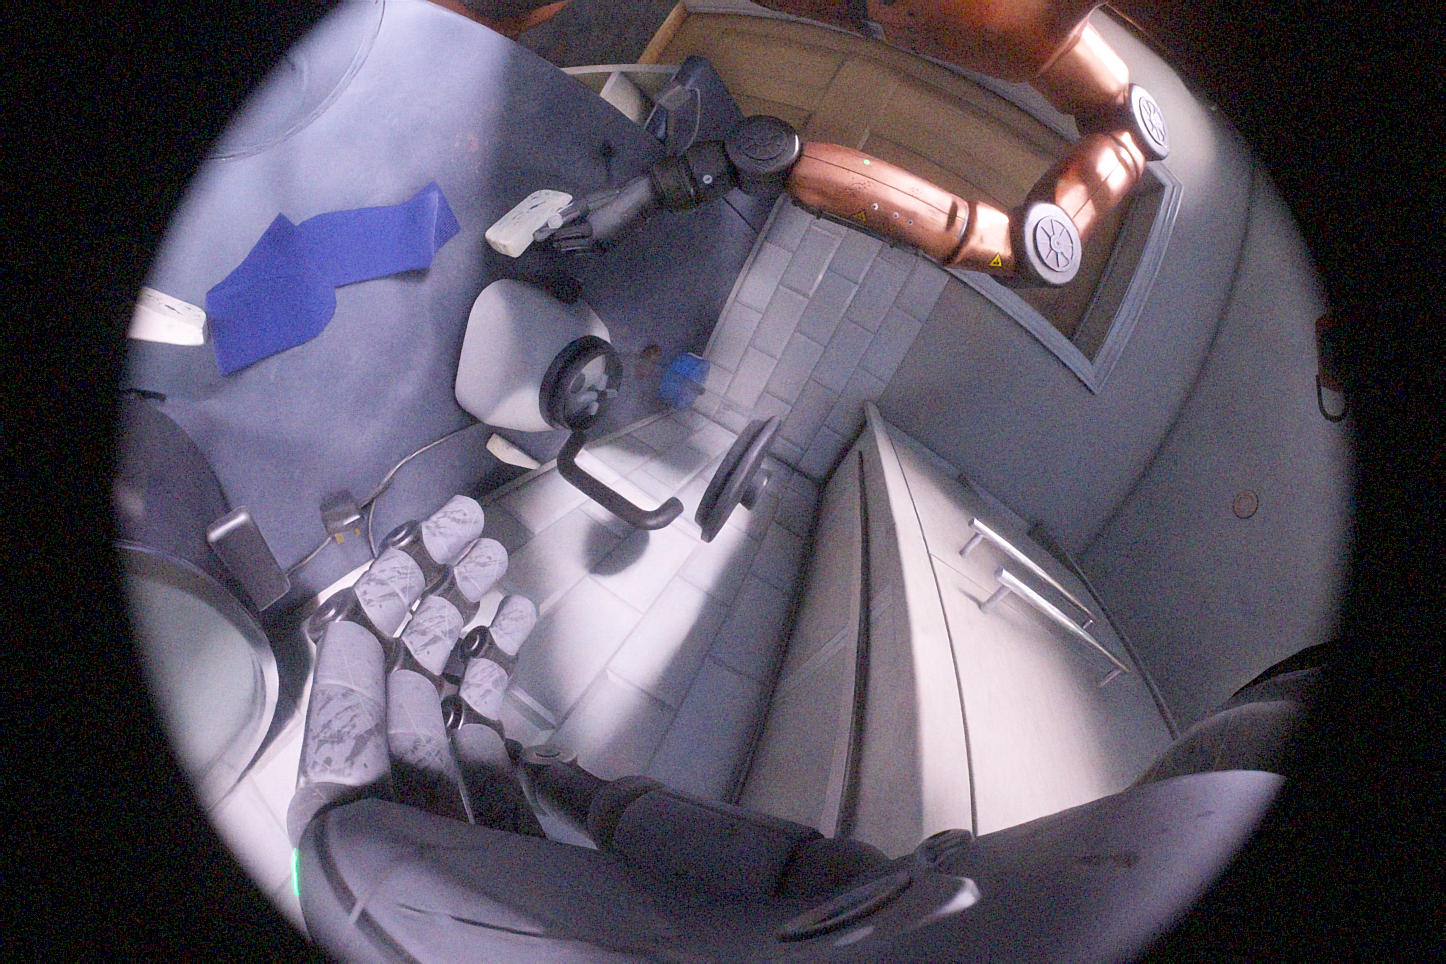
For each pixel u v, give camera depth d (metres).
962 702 0.160
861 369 0.972
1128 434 0.717
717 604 0.562
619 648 0.426
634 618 0.473
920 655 0.180
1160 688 0.379
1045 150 0.577
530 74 0.155
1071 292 0.769
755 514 0.832
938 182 0.799
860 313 0.907
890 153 0.804
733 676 0.460
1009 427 0.883
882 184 0.227
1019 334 0.772
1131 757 0.148
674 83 0.165
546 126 0.221
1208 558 0.381
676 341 0.873
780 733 0.353
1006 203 0.737
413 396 0.293
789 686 0.427
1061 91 0.124
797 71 0.729
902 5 0.095
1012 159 0.652
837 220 0.276
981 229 0.226
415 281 0.222
